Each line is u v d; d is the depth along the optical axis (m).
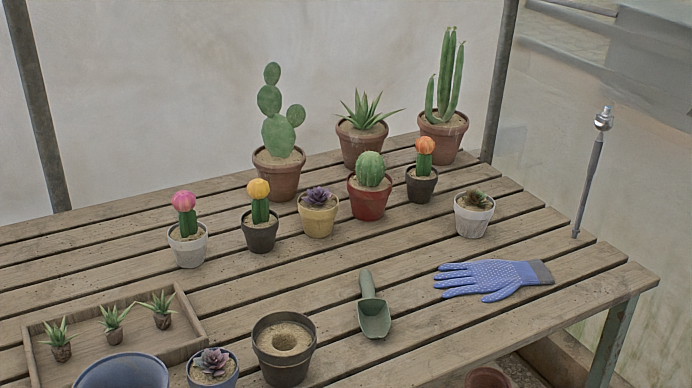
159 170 1.583
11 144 1.370
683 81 1.481
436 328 1.117
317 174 1.570
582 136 1.779
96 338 1.055
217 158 1.649
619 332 1.329
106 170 1.514
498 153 2.096
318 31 1.622
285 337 1.005
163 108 1.513
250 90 1.595
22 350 1.042
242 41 1.524
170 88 1.489
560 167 1.879
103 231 1.335
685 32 1.447
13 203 1.431
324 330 1.104
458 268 1.251
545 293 1.221
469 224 1.328
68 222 1.359
